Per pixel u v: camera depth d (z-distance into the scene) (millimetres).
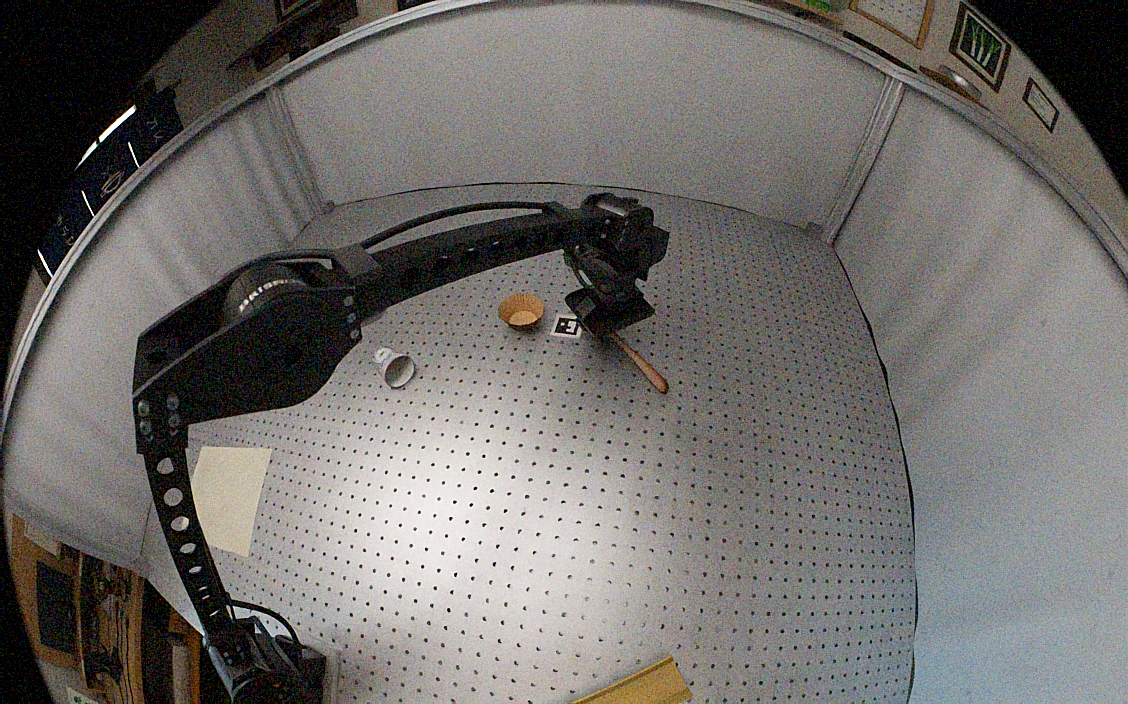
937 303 447
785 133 577
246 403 137
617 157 758
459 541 478
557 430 546
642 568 472
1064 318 156
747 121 583
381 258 197
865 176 570
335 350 176
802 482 524
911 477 528
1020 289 233
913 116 321
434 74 501
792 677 410
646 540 487
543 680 411
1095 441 123
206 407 114
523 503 502
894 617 435
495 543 479
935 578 413
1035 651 164
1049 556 189
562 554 477
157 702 426
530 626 439
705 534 491
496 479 514
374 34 330
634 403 567
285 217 733
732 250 747
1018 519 258
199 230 428
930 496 469
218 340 104
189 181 302
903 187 452
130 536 364
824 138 550
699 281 688
